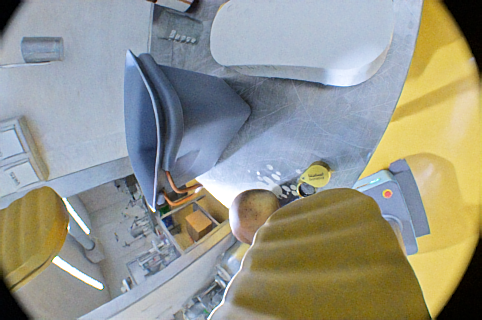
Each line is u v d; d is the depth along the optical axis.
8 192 0.134
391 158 0.594
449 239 0.321
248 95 0.189
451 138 0.317
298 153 0.164
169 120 0.091
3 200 0.123
